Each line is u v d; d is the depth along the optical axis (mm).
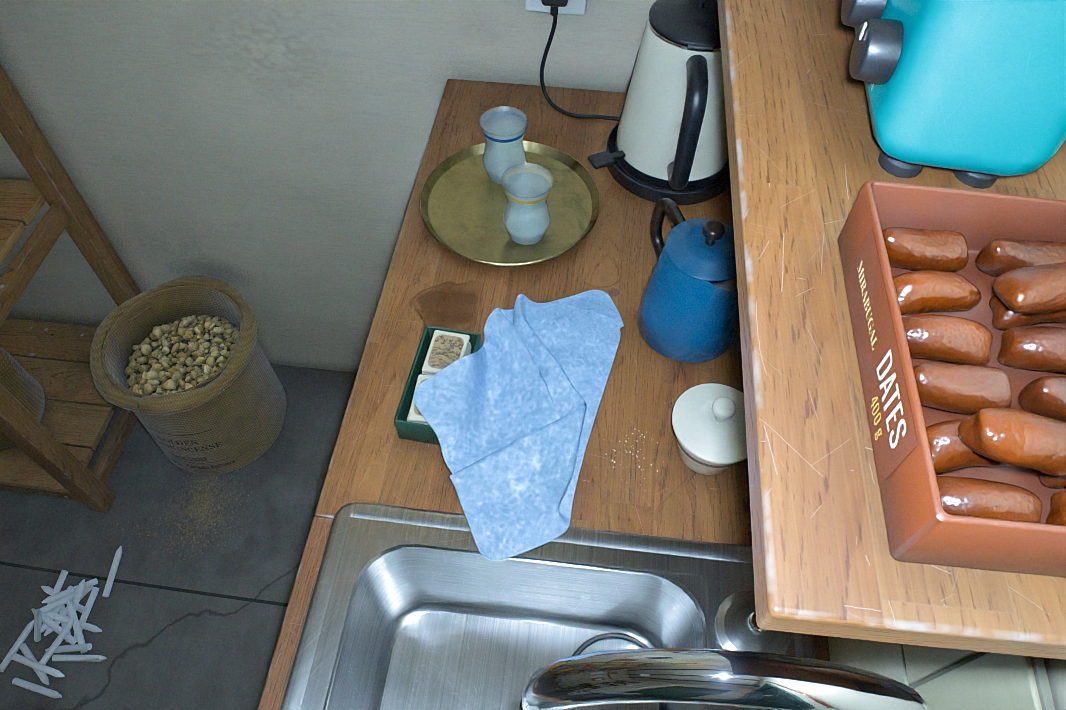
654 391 811
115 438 1693
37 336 1835
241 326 1527
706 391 737
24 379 1580
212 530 1650
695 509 731
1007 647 243
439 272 908
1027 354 282
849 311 314
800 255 333
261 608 1551
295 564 1608
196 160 1361
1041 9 274
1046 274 276
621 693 322
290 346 1838
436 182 997
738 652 313
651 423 788
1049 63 290
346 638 662
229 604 1555
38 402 1635
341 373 1900
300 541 1638
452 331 812
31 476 1611
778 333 307
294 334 1792
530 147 1033
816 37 436
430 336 828
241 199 1433
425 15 1074
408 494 738
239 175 1381
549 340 836
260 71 1186
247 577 1589
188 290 1602
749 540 713
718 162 958
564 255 927
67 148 1372
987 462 256
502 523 714
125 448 1767
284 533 1649
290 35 1126
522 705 397
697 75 805
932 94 313
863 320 295
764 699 301
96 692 1446
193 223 1506
